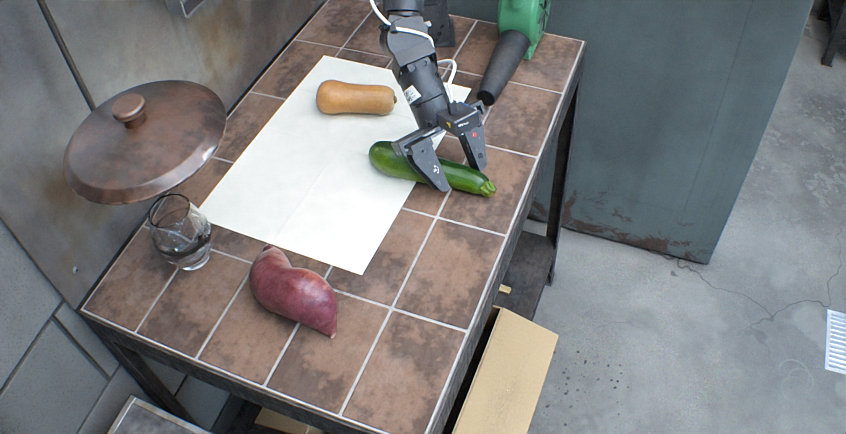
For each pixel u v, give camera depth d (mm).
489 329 1464
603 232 1898
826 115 2250
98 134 711
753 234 1920
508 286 1644
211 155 707
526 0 1123
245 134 1110
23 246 772
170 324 876
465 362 870
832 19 2407
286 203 1006
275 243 959
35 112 738
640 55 1413
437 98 934
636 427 1564
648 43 1383
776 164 2099
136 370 1010
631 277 1840
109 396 1021
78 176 681
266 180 1038
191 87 766
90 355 958
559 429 1570
